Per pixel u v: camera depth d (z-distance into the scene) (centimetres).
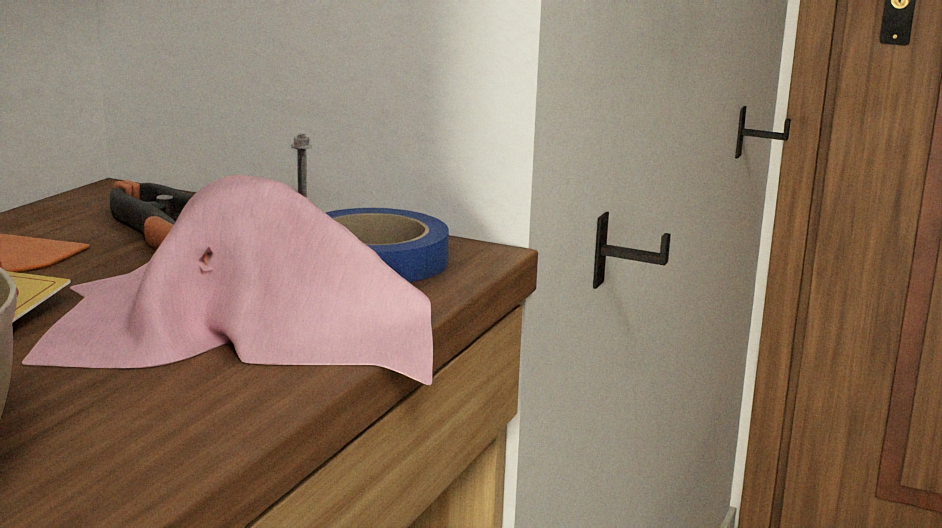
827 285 191.1
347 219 93.6
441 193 97.7
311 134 101.4
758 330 200.2
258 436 63.4
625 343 128.1
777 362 198.5
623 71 111.6
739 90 161.2
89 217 99.4
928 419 189.2
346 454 70.7
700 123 143.5
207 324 75.6
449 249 94.5
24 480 58.3
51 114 104.0
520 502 104.3
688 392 162.5
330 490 69.6
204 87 104.6
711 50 142.6
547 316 102.9
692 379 163.6
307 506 67.3
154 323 72.8
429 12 93.7
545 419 107.0
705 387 173.0
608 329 121.1
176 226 75.7
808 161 187.3
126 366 71.0
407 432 78.2
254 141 104.0
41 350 72.8
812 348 194.9
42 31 101.5
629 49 112.2
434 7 93.4
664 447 154.3
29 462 60.0
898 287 186.5
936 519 194.2
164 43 105.1
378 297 78.5
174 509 56.2
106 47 107.9
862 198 185.1
